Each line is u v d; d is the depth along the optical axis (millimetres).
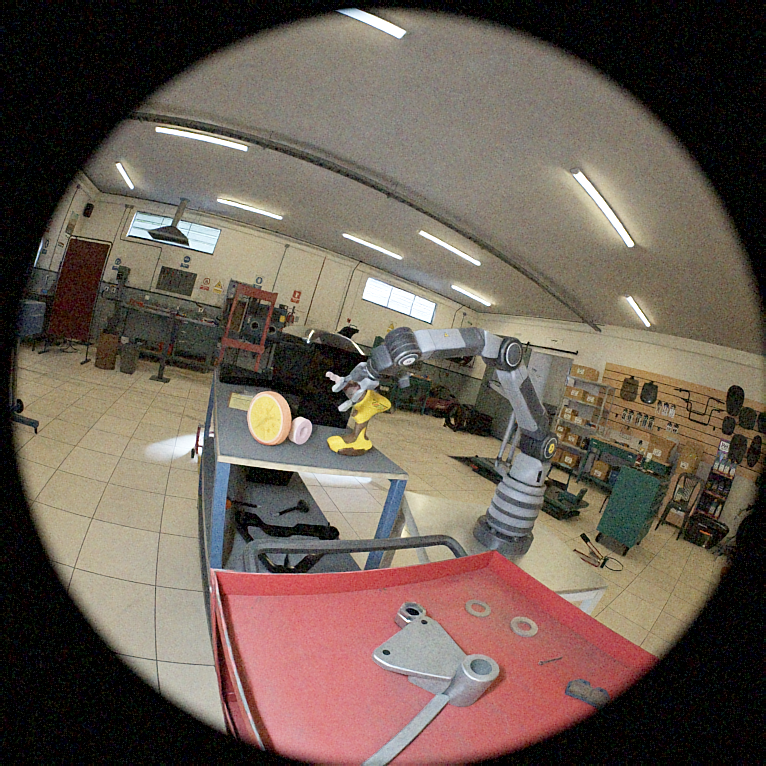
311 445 889
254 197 4301
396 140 2358
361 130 2288
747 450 2886
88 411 2157
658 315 3940
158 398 3309
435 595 460
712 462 3450
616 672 269
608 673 271
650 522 2516
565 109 1342
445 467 4221
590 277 3910
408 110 1890
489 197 2945
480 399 8403
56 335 3566
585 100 1175
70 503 1086
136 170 3175
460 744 181
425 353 653
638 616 1407
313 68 1484
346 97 1828
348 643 318
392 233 4878
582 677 273
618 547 2579
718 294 2351
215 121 2180
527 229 3348
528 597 482
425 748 175
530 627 396
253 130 2395
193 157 2955
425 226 4255
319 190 3777
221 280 5792
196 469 2150
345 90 1738
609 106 1117
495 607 447
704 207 1404
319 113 2083
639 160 1434
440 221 3606
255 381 1410
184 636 805
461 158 2398
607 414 5464
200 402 3772
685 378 4166
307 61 1403
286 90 1758
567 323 6553
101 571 853
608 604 1587
